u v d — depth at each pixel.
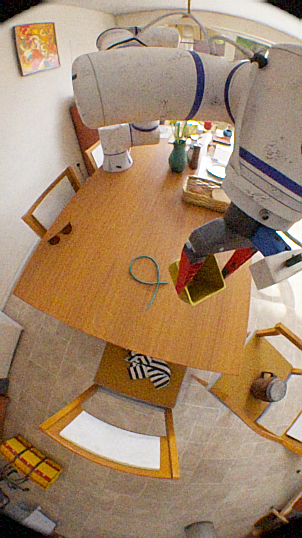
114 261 0.648
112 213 0.764
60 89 0.936
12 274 1.365
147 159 1.000
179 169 0.874
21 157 1.029
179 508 0.403
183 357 0.492
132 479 0.631
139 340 0.518
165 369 0.714
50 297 0.579
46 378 1.031
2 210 1.063
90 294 0.588
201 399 0.992
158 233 0.707
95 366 1.110
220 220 0.182
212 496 0.466
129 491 0.548
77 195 0.840
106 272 0.627
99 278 0.616
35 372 1.043
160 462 0.292
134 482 0.613
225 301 0.573
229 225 0.177
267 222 0.127
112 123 0.139
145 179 0.887
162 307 0.568
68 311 0.557
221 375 0.706
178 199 0.806
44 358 1.107
